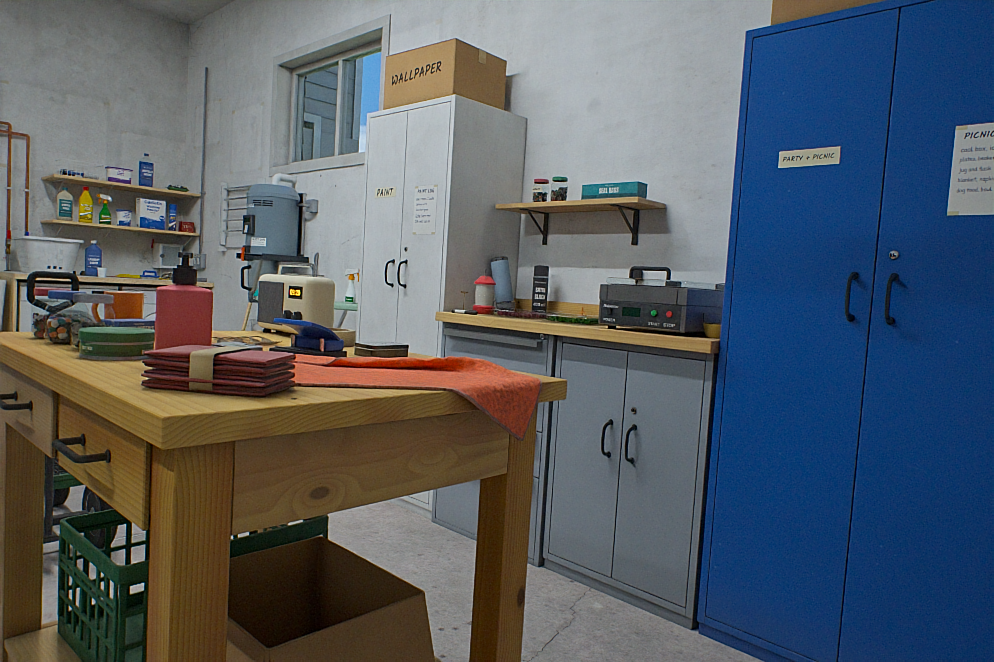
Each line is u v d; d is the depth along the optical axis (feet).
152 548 2.727
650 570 7.217
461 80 9.674
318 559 4.689
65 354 3.815
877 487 5.721
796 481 6.177
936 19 5.419
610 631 6.804
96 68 17.355
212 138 17.894
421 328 9.782
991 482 5.182
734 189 6.570
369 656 3.591
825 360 6.002
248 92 16.514
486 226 9.922
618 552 7.492
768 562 6.354
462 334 8.985
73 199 17.243
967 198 5.278
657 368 7.152
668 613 7.102
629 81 9.115
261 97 16.069
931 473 5.452
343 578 4.499
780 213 6.268
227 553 2.749
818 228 6.039
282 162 15.777
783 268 6.251
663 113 8.766
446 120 9.402
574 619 7.006
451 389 3.364
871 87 5.743
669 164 8.709
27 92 16.360
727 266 6.620
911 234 5.543
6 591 4.595
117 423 2.716
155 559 2.705
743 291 6.511
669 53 8.704
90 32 17.191
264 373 2.866
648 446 7.229
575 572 7.932
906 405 5.572
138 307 5.056
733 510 6.586
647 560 7.242
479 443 3.756
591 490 7.739
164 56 18.488
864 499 5.790
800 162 6.140
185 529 2.618
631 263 9.102
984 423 5.211
